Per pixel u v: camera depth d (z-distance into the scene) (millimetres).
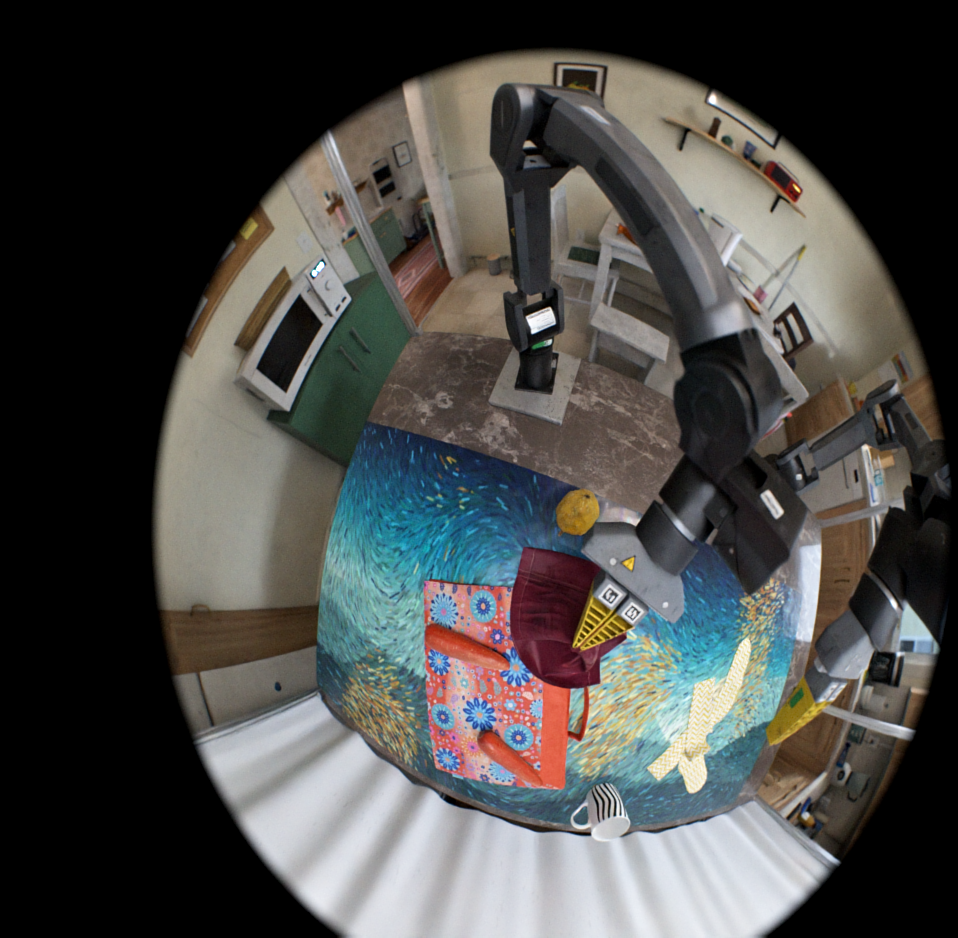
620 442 430
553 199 611
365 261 1180
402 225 1396
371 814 173
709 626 390
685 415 121
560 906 127
